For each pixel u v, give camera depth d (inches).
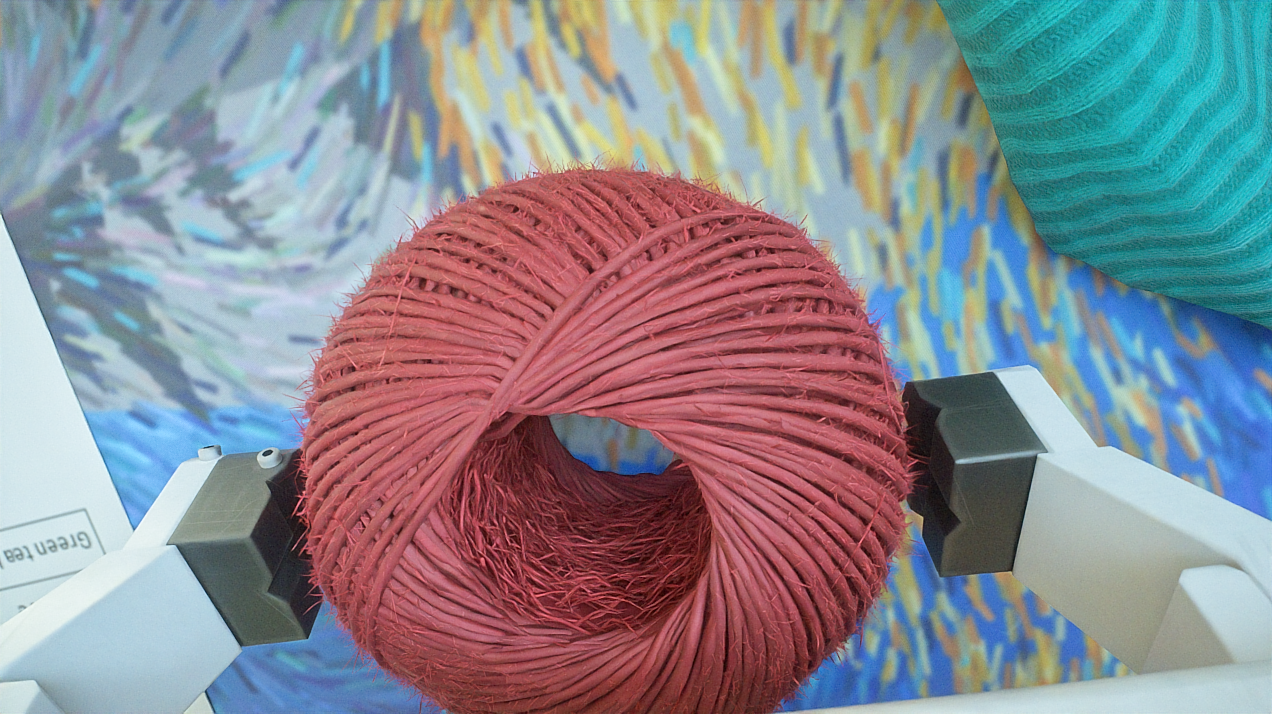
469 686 3.24
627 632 3.27
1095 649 5.03
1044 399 3.39
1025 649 5.07
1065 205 3.96
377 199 4.73
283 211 4.79
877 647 5.15
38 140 4.81
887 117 4.40
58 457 5.27
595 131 4.54
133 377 5.12
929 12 4.25
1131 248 4.00
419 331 2.95
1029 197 4.11
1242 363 4.55
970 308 4.60
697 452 2.88
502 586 3.57
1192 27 3.39
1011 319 4.60
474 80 4.53
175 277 4.94
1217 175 3.48
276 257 4.86
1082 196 3.85
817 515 2.95
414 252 3.12
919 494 3.79
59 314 5.06
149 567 3.18
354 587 3.26
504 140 4.59
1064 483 3.05
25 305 5.04
